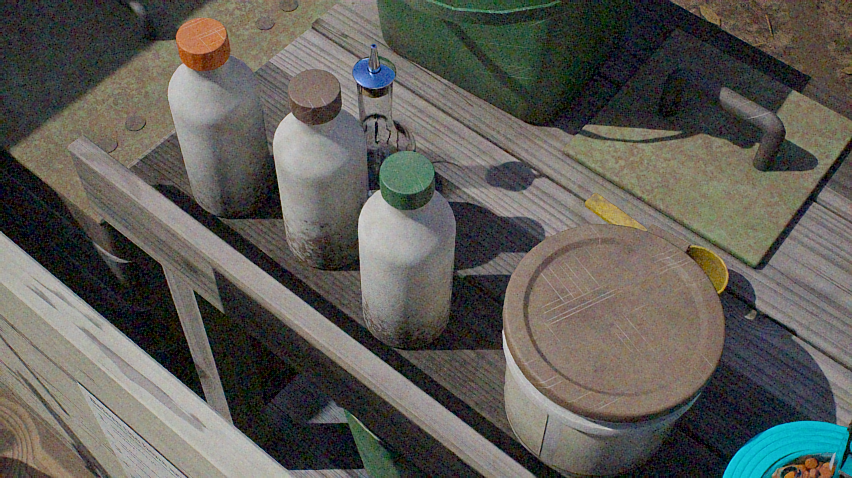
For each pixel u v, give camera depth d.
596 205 0.922
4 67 1.228
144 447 0.594
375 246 0.775
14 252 0.567
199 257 0.861
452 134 1.007
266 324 0.860
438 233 0.774
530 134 1.009
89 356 0.535
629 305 0.753
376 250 0.776
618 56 1.067
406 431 0.808
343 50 1.063
